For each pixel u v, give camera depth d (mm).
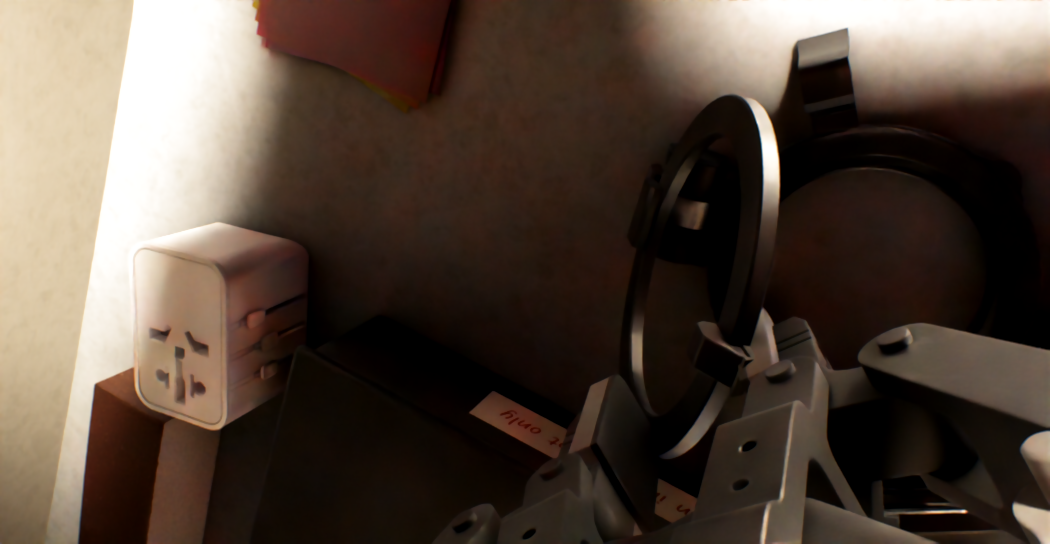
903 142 222
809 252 251
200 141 334
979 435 104
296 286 323
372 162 305
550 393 300
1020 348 105
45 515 505
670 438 178
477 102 282
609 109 264
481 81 279
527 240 288
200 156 336
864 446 128
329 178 314
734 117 183
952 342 116
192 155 338
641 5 252
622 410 179
